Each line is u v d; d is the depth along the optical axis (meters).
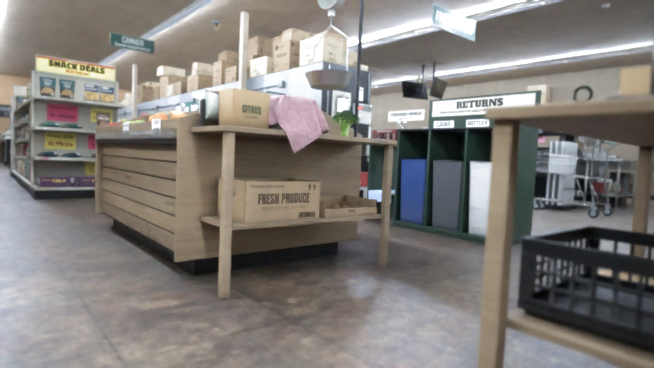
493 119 0.870
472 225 3.583
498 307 0.878
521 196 3.494
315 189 2.199
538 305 0.903
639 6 6.538
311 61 6.318
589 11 6.839
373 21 7.818
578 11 6.861
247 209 1.950
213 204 2.178
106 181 3.331
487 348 0.897
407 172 4.104
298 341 1.476
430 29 7.884
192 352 1.360
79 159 5.248
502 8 6.813
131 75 14.751
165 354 1.339
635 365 0.729
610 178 8.467
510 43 8.827
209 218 2.084
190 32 9.085
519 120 0.866
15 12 8.248
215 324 1.590
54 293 1.844
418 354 1.418
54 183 5.087
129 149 2.837
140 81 15.970
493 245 0.886
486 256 0.898
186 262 2.271
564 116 0.765
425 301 1.960
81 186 5.272
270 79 7.142
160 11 7.797
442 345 1.497
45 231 3.155
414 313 1.799
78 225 3.454
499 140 0.875
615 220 5.485
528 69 11.113
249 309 1.759
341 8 7.215
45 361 1.262
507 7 6.749
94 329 1.499
